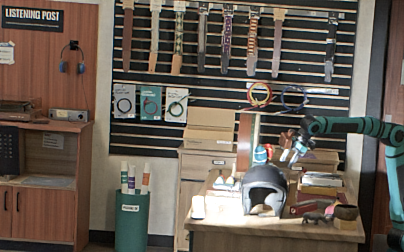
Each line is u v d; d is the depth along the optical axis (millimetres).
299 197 6329
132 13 8316
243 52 8416
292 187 6069
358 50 8425
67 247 8271
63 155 8570
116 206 8444
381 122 6139
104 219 8706
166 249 8667
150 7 8367
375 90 8461
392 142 6184
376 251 8816
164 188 8652
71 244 8236
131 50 8369
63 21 8370
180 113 8429
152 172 8627
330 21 8260
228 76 8453
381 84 8452
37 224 8186
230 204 5984
